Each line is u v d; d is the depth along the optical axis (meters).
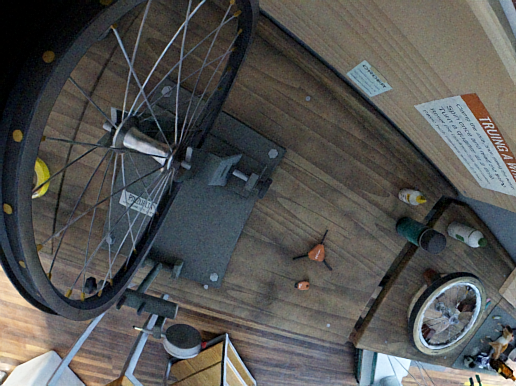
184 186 0.250
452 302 1.098
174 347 0.247
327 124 0.403
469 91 0.230
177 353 0.254
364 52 0.205
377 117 0.420
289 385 1.657
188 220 0.293
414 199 0.615
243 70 0.198
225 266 0.414
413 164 0.618
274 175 0.398
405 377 2.632
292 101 0.314
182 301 0.805
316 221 0.544
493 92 0.214
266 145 0.334
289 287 0.590
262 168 0.350
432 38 0.154
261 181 0.348
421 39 0.160
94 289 0.118
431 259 0.895
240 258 0.445
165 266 0.277
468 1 0.067
